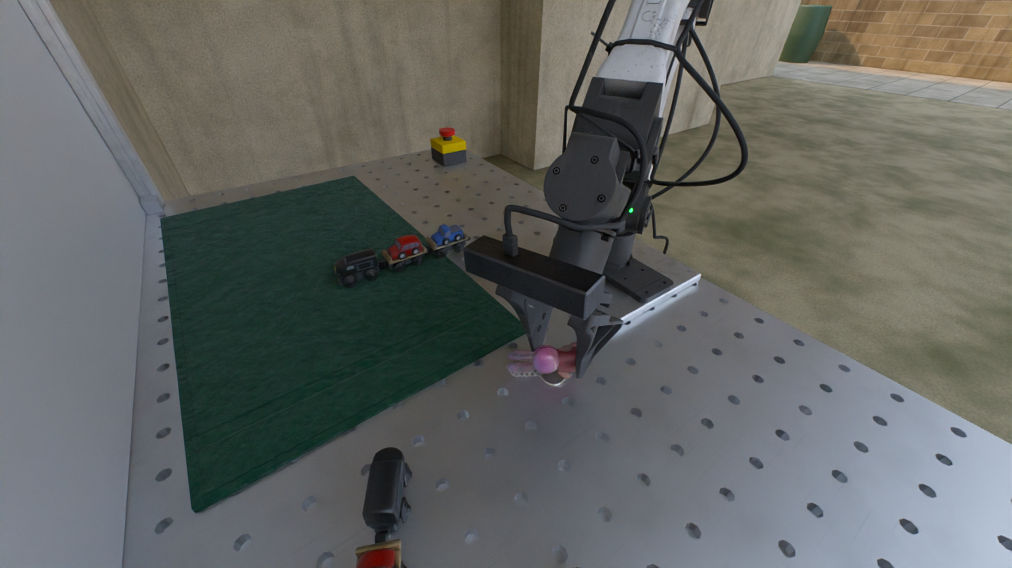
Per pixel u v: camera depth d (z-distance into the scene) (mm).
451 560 306
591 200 298
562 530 324
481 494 346
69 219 447
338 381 438
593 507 339
